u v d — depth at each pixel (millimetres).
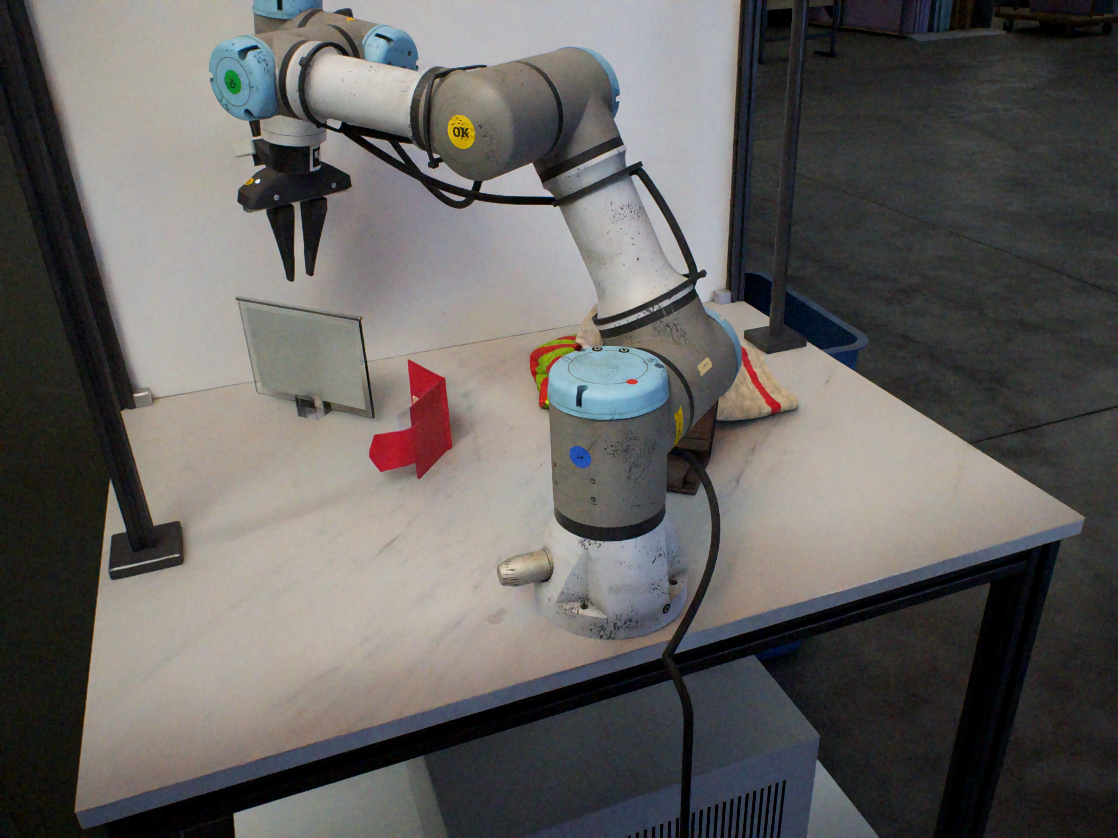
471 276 1221
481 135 653
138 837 655
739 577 797
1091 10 10505
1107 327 3362
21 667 1282
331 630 755
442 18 1073
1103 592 2074
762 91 8087
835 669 1891
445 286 1215
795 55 1058
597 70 746
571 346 1097
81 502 1213
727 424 1038
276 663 723
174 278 1092
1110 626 1976
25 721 1320
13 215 1045
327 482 957
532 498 918
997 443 2663
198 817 655
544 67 699
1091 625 1980
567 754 1077
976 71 8672
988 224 4496
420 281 1200
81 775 632
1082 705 1784
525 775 1052
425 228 1172
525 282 1252
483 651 727
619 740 1093
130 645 747
